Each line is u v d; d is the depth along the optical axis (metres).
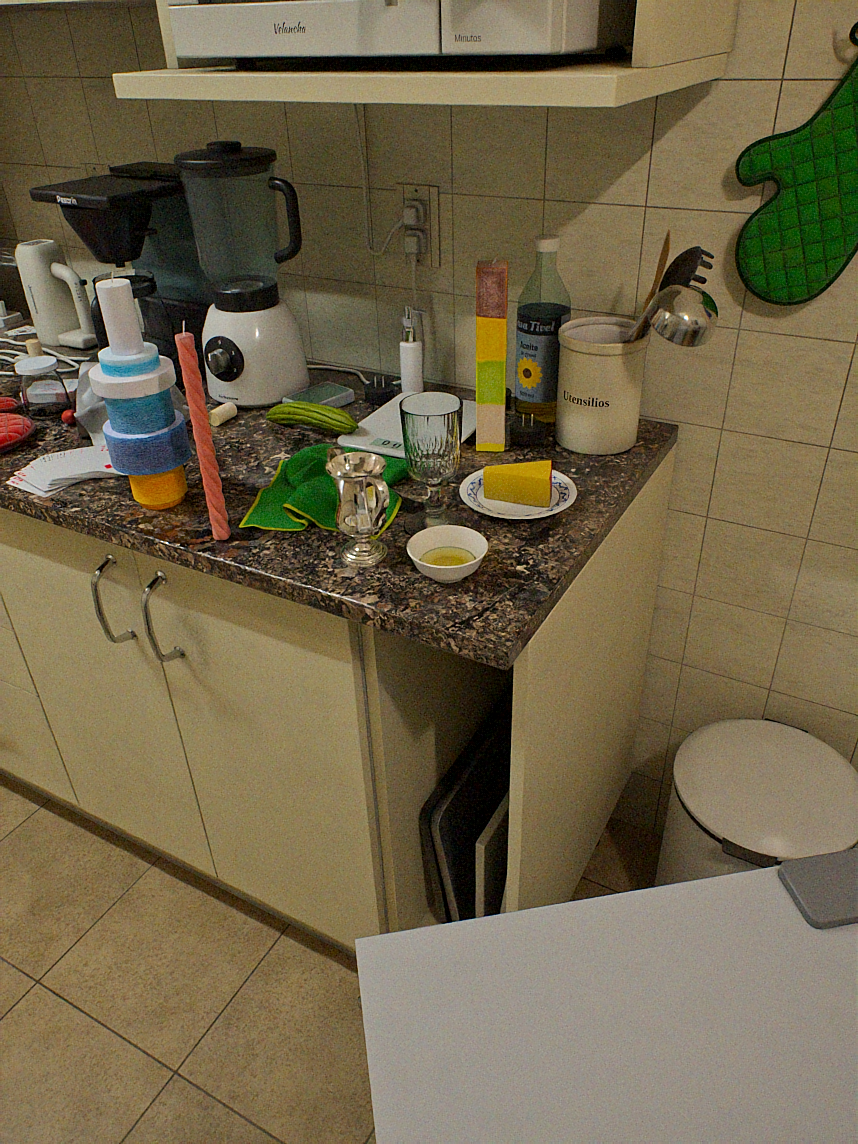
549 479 1.046
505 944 0.624
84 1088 1.370
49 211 1.725
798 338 1.154
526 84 0.759
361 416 1.346
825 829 1.234
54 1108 1.346
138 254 1.393
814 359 1.157
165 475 1.081
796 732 1.399
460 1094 0.539
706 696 1.523
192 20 0.920
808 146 1.006
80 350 1.658
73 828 1.813
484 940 0.627
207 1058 1.404
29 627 1.392
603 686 1.273
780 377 1.190
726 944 0.620
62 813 1.849
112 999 1.493
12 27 1.542
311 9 0.850
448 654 1.234
